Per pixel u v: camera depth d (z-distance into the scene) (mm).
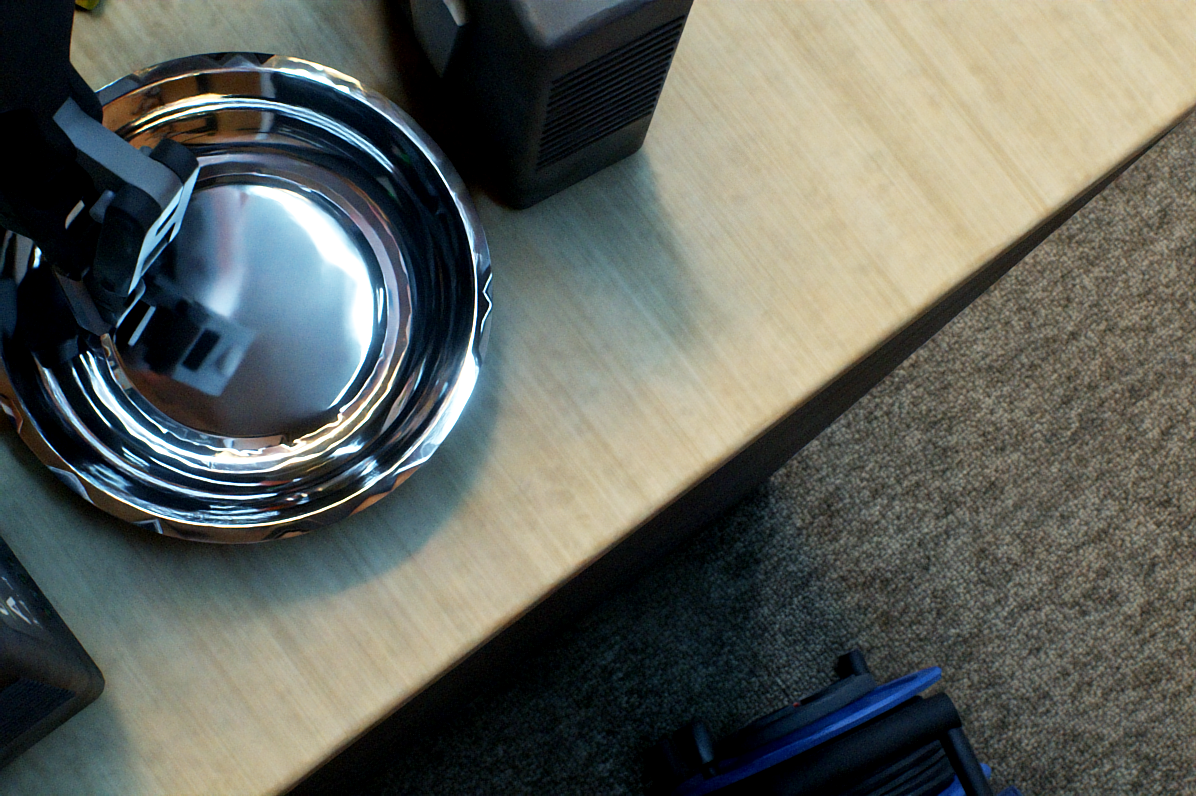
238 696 618
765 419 649
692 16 671
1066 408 1596
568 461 640
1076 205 757
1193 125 1648
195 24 655
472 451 638
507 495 637
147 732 614
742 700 1533
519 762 1510
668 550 1426
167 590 622
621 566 950
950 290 665
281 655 622
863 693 1364
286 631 623
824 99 669
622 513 639
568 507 638
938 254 663
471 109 624
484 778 1505
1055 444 1590
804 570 1555
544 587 633
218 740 616
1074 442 1592
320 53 657
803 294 657
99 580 621
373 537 631
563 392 644
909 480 1575
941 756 1355
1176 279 1624
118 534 624
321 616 625
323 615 625
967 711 1547
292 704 619
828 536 1561
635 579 1542
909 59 675
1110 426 1597
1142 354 1610
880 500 1570
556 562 634
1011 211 668
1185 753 1556
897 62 674
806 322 655
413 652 625
